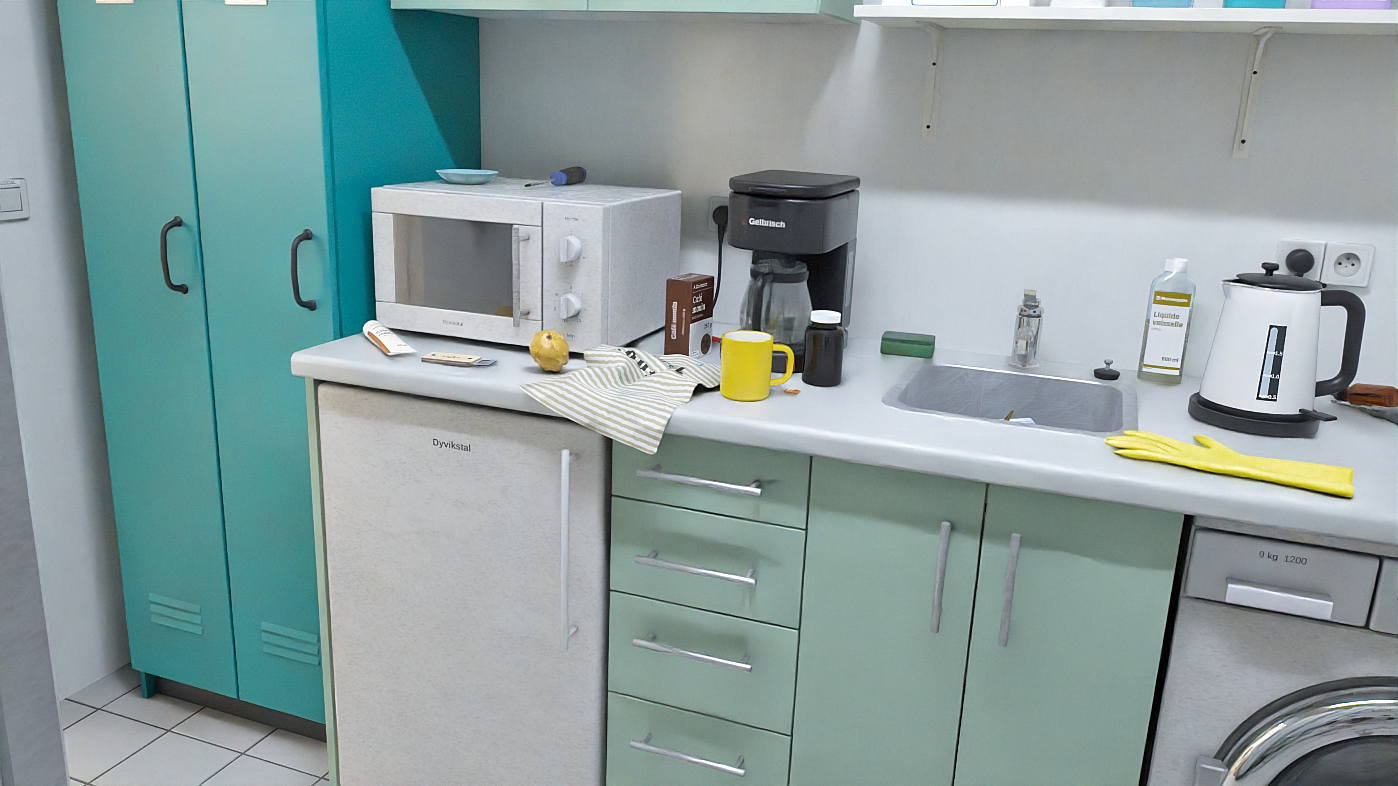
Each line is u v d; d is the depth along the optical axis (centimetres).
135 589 229.6
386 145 200.9
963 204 197.8
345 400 183.1
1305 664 140.2
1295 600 136.0
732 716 171.1
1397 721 133.4
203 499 215.9
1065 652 148.9
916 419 158.7
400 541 186.0
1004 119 191.8
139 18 193.4
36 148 215.8
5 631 29.3
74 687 241.0
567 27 217.7
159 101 196.2
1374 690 135.7
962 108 194.0
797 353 181.2
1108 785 151.2
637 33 212.6
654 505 167.1
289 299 196.0
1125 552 142.8
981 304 200.9
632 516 169.1
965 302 201.9
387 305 196.6
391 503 184.7
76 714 233.4
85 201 208.5
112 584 247.1
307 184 188.6
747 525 162.1
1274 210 179.9
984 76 191.3
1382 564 134.2
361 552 189.8
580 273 180.7
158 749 222.4
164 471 218.1
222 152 193.7
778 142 207.6
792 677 165.5
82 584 239.4
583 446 168.1
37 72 213.9
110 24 196.1
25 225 215.8
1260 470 137.1
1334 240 177.8
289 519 208.8
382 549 187.9
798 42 201.7
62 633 236.2
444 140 218.1
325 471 188.4
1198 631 144.2
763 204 175.8
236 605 219.6
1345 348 160.7
